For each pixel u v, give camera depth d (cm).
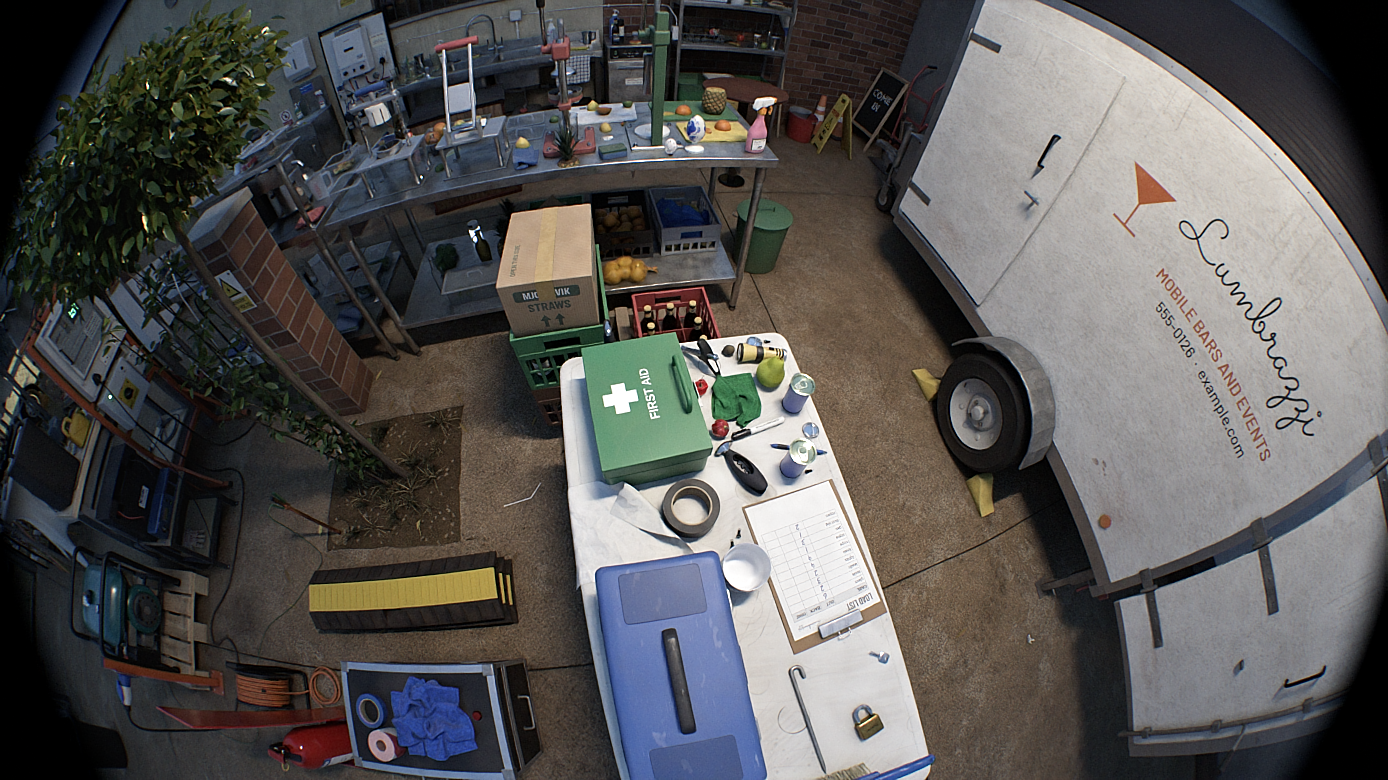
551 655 123.5
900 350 214.7
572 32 251.9
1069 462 125.6
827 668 68.3
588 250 106.4
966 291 174.1
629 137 138.7
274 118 193.5
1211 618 50.0
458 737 76.4
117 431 60.7
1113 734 95.2
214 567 103.8
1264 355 40.3
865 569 79.3
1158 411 83.8
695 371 103.0
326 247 116.6
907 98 299.0
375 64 206.5
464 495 151.0
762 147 140.3
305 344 120.2
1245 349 47.4
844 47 302.9
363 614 107.5
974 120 134.1
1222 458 57.5
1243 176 33.2
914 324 227.7
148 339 141.9
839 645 70.9
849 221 280.8
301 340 117.5
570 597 135.8
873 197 309.5
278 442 147.5
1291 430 30.7
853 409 190.5
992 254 149.3
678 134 145.4
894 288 243.7
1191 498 69.1
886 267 254.9
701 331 175.9
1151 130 60.4
